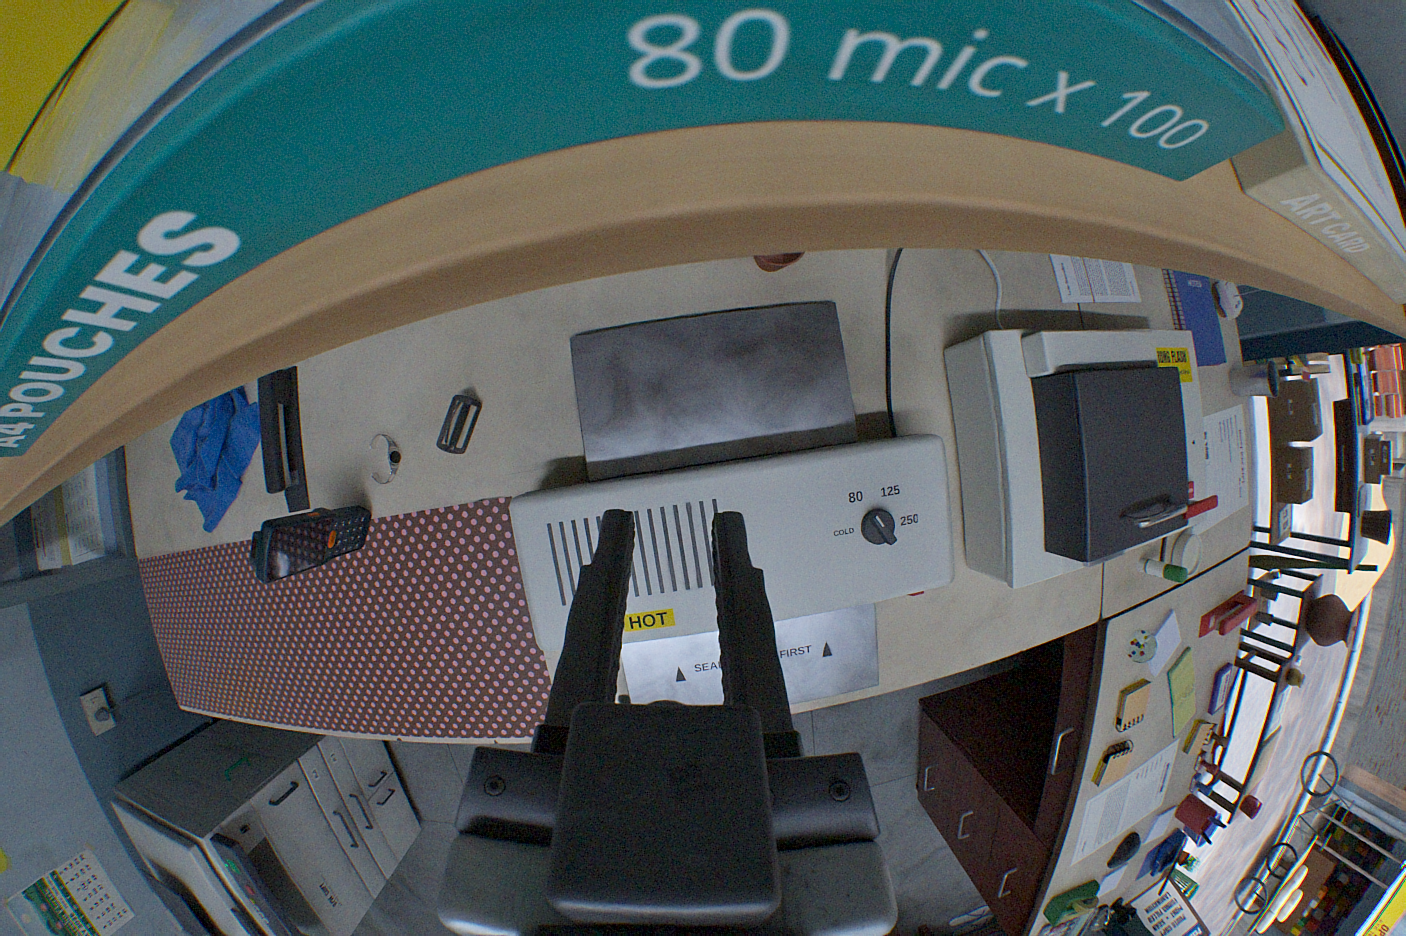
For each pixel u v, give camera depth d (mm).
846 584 454
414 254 50
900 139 51
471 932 53
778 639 533
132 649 824
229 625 549
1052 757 736
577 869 50
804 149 51
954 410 542
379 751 1356
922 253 543
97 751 533
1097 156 51
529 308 536
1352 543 725
